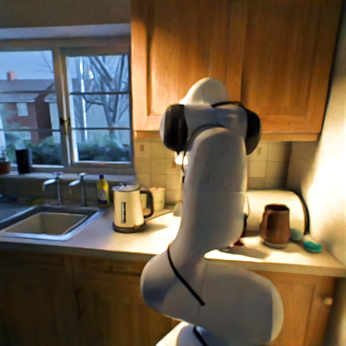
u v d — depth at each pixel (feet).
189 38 3.052
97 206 4.539
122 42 4.631
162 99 3.281
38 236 3.157
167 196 4.690
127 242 3.042
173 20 3.027
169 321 3.157
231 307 1.006
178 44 3.087
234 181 1.029
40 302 3.353
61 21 4.199
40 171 5.549
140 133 3.504
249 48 3.000
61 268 3.160
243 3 2.879
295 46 2.916
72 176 5.025
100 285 3.138
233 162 1.031
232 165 1.027
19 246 3.009
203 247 1.045
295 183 3.920
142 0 3.017
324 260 2.649
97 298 3.206
